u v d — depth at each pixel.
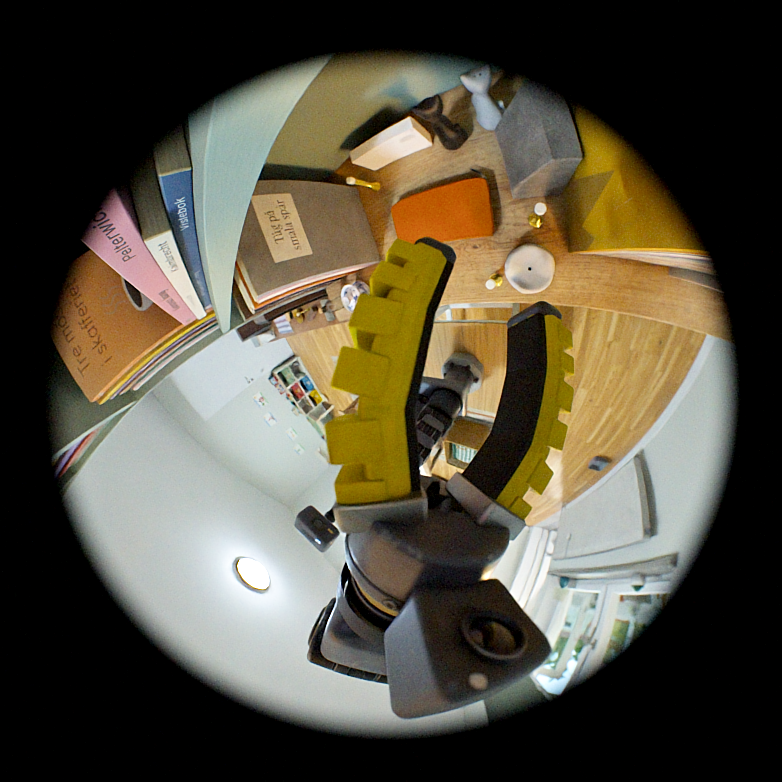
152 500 0.530
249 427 2.701
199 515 0.950
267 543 1.584
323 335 1.978
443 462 2.206
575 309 0.510
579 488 0.991
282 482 3.348
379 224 0.284
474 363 0.549
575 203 0.072
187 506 0.880
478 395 0.662
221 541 0.948
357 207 0.256
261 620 0.495
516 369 0.056
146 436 0.830
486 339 0.503
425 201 0.197
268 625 0.489
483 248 0.222
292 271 0.214
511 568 1.586
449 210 0.191
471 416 1.380
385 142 0.113
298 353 2.884
